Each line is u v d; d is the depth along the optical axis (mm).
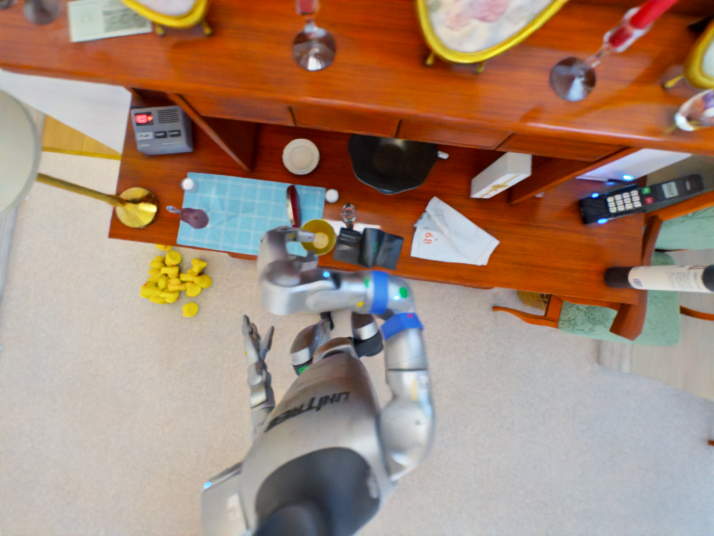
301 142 631
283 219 637
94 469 1354
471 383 1361
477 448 1347
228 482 278
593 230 632
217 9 326
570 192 636
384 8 324
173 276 1352
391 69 321
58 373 1377
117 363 1377
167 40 324
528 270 629
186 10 297
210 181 642
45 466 1357
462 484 1339
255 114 395
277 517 198
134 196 612
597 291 625
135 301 1391
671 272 494
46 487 1352
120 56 324
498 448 1346
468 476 1341
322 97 320
